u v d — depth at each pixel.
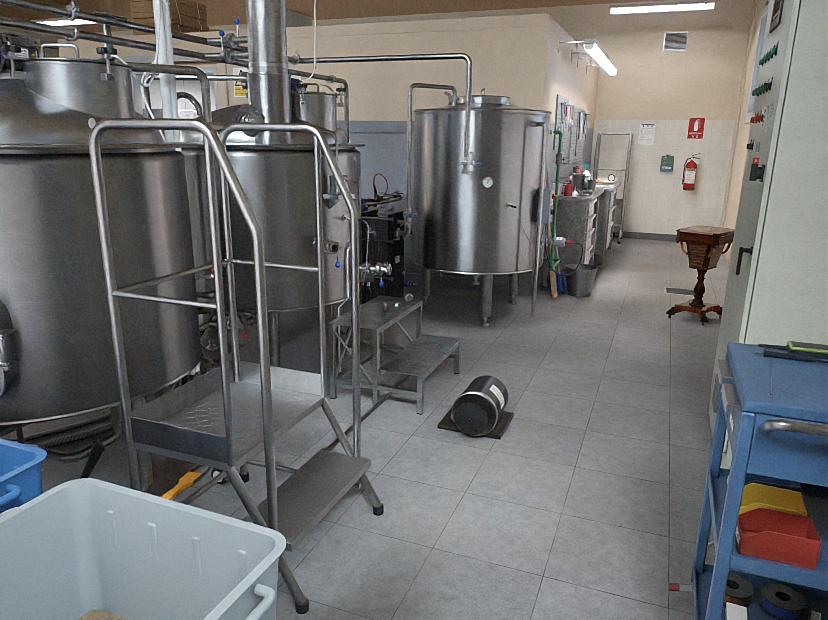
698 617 1.753
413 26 5.723
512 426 3.255
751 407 1.363
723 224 8.612
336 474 2.328
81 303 2.144
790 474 1.369
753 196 2.658
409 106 4.565
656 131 8.941
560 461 2.911
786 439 1.354
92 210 2.108
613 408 3.490
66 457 2.429
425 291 5.530
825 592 1.828
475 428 3.030
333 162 2.172
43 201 2.009
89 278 2.145
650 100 8.870
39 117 2.046
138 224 2.254
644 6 7.742
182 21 7.658
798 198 2.364
